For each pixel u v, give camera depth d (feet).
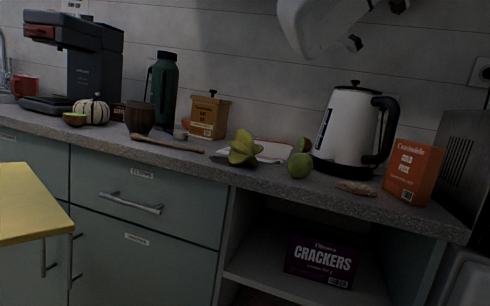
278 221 3.247
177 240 2.149
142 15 3.642
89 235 2.421
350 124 2.159
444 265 1.806
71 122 2.332
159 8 3.554
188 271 2.172
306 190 1.716
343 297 2.090
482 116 1.880
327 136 2.268
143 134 2.468
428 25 2.748
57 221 1.286
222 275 2.180
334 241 2.179
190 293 2.206
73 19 2.663
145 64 3.761
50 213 1.346
